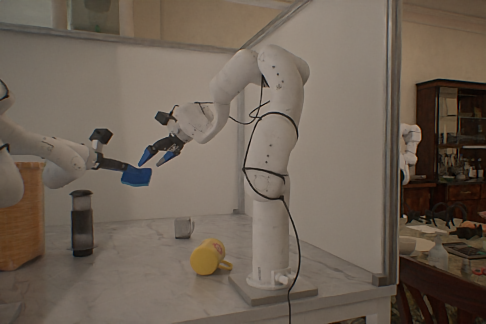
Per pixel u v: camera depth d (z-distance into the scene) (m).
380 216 1.009
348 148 1.142
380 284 0.936
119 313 0.783
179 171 1.965
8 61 1.658
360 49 1.078
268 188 0.802
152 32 3.151
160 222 1.823
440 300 1.047
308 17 1.361
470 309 0.960
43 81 1.713
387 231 0.941
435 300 1.088
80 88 1.772
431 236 2.080
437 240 1.460
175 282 0.972
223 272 1.053
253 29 3.592
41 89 1.711
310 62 1.353
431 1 4.101
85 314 0.779
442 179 4.290
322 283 0.962
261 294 0.842
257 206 0.903
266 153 0.798
